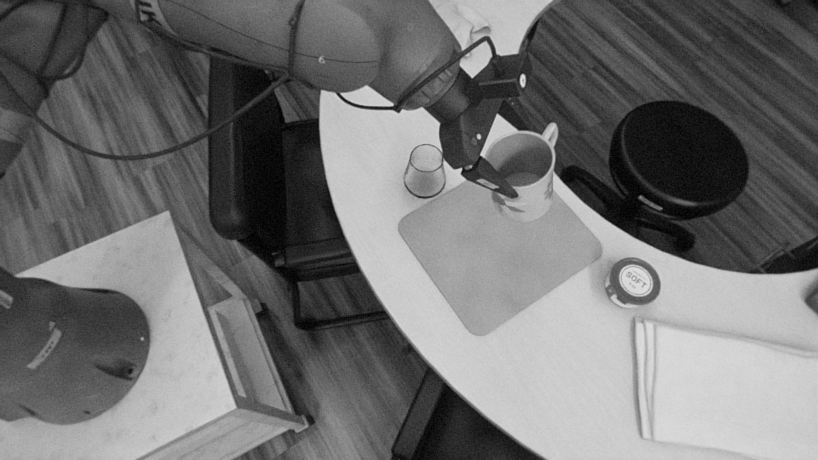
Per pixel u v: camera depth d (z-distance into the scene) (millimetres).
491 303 865
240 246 1719
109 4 470
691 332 824
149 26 461
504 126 1049
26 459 752
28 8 520
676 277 894
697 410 768
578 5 2303
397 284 884
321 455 1417
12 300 544
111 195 1810
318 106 2009
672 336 821
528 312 862
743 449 746
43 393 687
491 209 952
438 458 1002
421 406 880
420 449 1026
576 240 923
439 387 892
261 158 1019
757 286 887
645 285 837
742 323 855
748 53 2173
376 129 1043
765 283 890
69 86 2053
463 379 809
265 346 1360
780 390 783
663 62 2140
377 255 910
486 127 535
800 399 777
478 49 1153
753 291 883
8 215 1768
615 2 2316
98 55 2135
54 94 2032
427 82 455
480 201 960
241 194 863
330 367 1532
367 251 914
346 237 929
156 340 841
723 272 899
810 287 887
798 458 739
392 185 980
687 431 756
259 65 435
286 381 1512
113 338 763
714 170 1266
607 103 2029
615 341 840
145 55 2136
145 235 932
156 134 1939
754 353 808
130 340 796
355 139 1031
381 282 886
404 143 1027
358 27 403
